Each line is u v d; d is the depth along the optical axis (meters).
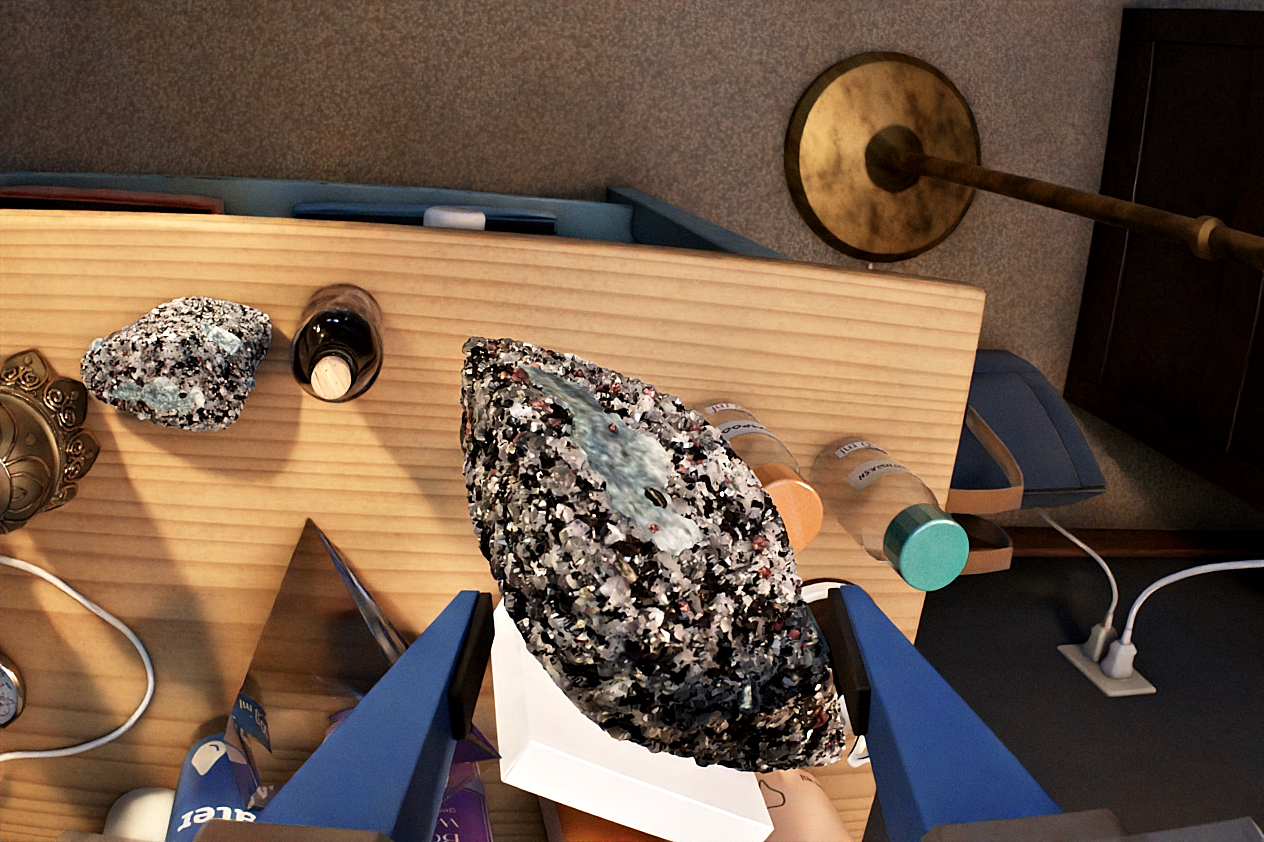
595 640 0.154
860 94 1.276
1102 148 1.387
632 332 0.545
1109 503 1.565
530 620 0.165
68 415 0.476
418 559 0.558
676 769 0.499
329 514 0.542
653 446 0.180
